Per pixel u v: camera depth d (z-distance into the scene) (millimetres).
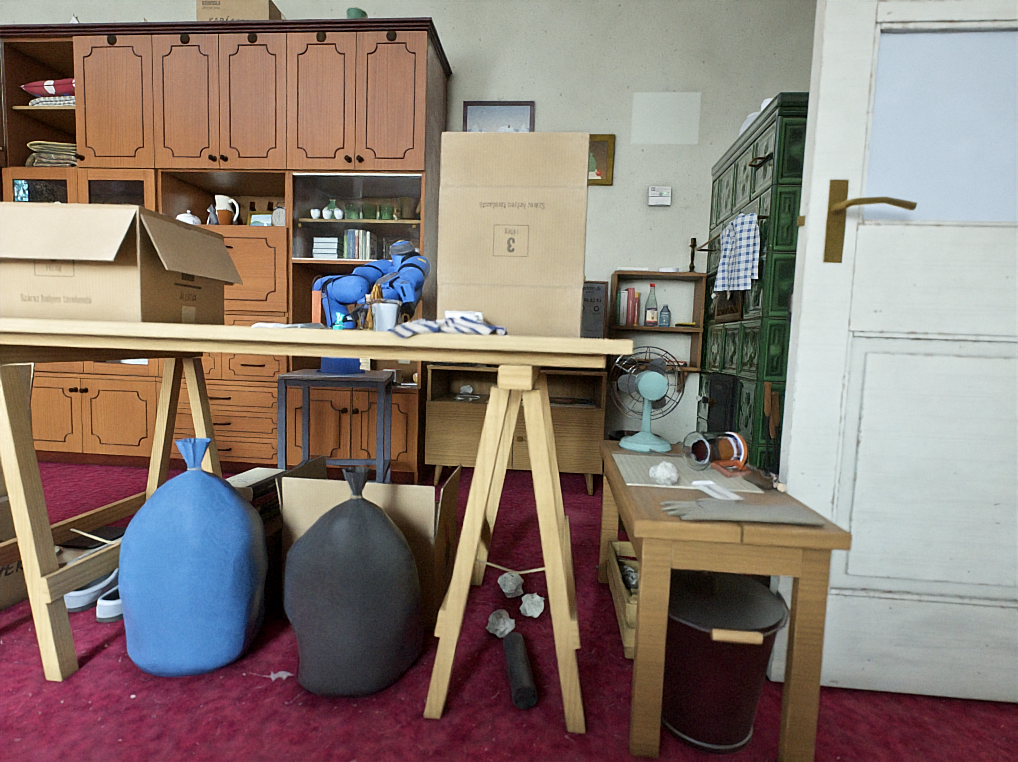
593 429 2388
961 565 1061
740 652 871
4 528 1280
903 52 1007
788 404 1081
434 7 2750
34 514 1029
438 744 913
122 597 1032
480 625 1300
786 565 855
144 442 2590
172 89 2453
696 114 2677
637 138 2712
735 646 868
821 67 1005
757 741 947
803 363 1052
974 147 1009
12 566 1303
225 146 2452
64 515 1950
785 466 1082
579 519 2114
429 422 2454
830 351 1045
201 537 1032
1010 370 1023
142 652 1043
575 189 1191
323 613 981
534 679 1099
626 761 891
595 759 893
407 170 2394
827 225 1024
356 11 2535
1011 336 1017
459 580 948
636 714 897
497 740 927
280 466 1800
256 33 2397
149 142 2483
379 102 2373
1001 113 1000
